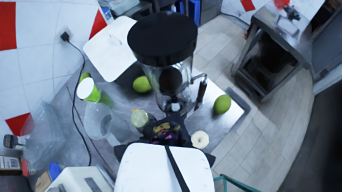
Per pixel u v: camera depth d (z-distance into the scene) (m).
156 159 0.131
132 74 0.538
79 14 0.422
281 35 0.567
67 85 0.575
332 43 0.674
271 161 1.000
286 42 0.556
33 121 0.514
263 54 1.286
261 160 1.034
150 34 0.144
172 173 0.110
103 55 0.466
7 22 0.164
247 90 1.291
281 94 1.252
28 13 0.219
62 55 0.495
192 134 0.428
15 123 0.388
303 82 1.250
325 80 0.894
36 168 0.407
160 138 0.224
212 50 1.576
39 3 0.231
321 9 0.962
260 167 1.006
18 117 0.398
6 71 0.251
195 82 0.494
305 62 0.495
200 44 1.629
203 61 1.525
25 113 0.439
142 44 0.139
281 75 1.344
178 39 0.136
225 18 1.826
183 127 0.288
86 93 0.427
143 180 0.096
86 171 0.298
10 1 0.132
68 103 0.531
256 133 1.151
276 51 0.992
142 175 0.103
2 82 0.250
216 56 1.537
